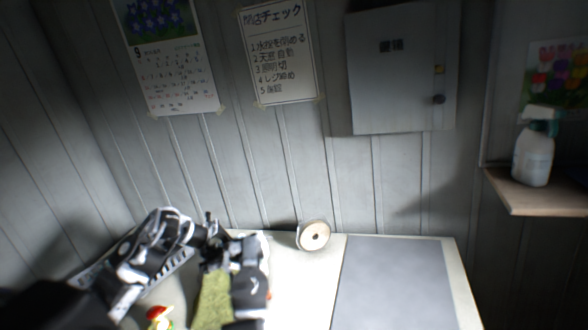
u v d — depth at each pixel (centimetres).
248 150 108.0
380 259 96.0
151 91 107.4
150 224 63.8
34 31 105.7
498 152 84.6
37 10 105.2
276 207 117.0
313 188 108.5
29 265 101.4
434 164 92.8
